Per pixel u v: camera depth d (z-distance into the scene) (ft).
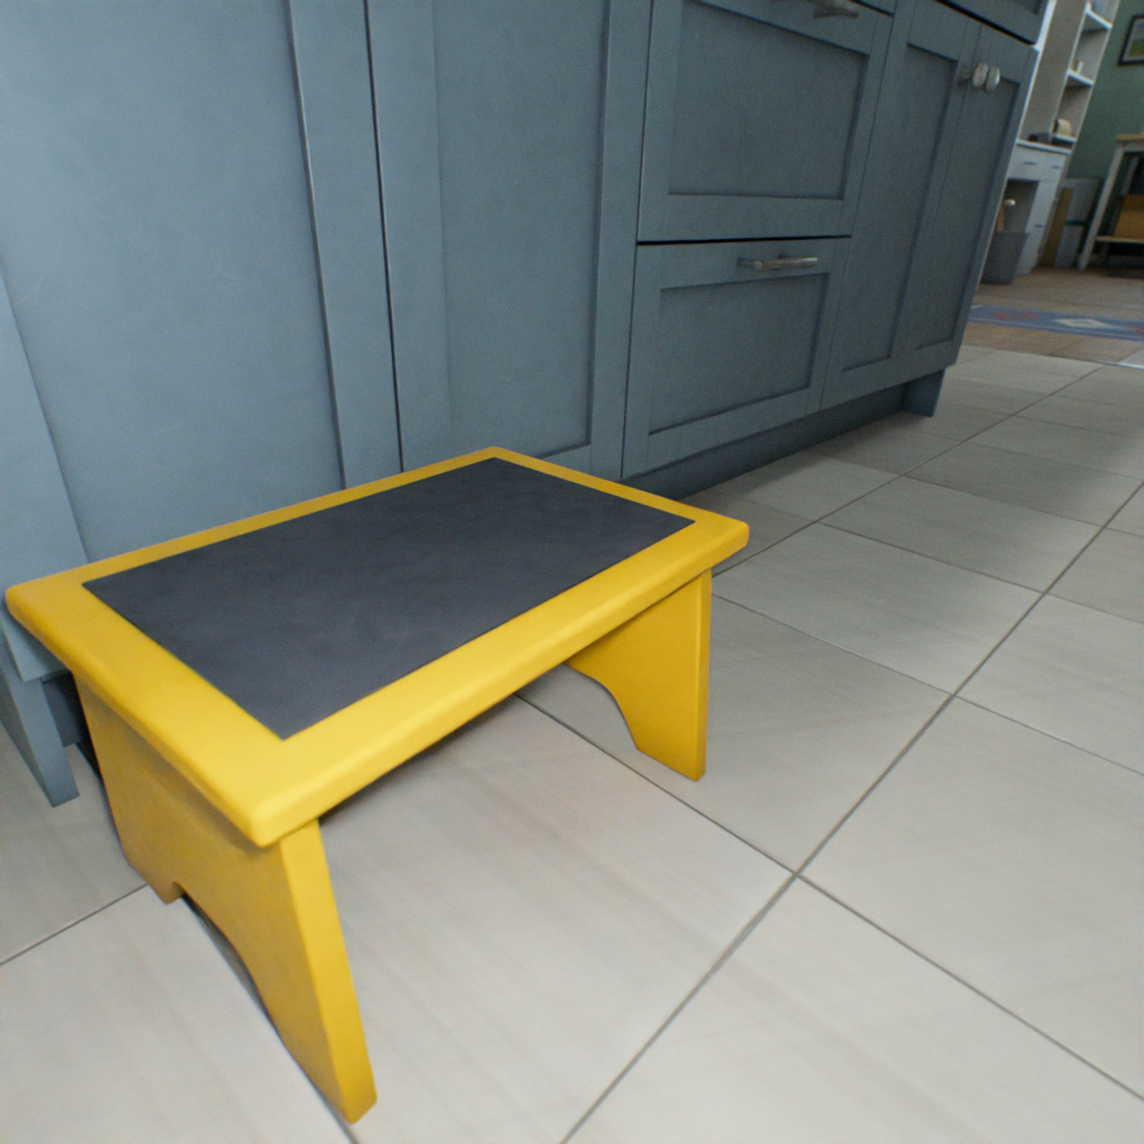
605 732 2.187
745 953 1.568
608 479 2.915
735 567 3.197
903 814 1.939
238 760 0.979
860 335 4.156
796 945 1.590
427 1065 1.347
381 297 1.963
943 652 2.646
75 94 1.413
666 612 1.876
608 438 2.831
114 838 1.785
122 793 1.524
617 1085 1.332
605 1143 1.250
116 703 1.116
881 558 3.332
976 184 4.606
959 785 2.043
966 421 5.486
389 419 2.104
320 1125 1.259
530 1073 1.341
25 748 1.875
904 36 3.391
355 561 1.494
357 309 1.926
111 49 1.430
